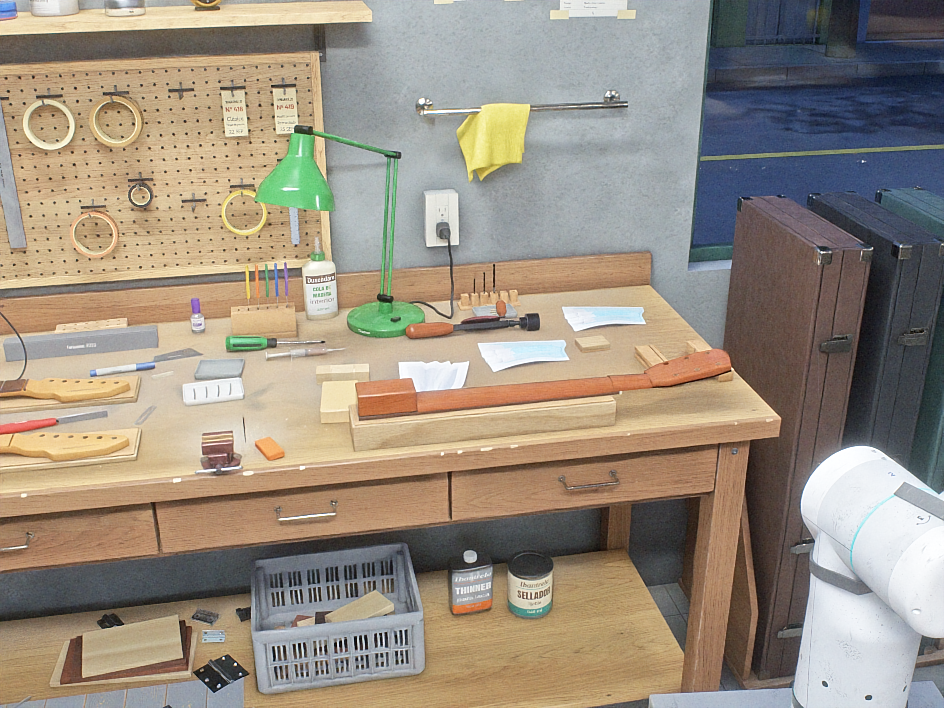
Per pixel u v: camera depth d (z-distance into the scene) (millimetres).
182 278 2264
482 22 2163
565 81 2247
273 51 2108
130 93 2066
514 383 1992
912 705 1362
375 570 2440
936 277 2121
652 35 2242
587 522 2738
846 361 2163
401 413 1762
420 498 1835
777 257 2225
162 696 2207
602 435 1805
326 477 1731
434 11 2136
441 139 2248
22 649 2345
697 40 2265
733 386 1974
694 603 2105
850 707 1140
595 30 2214
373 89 2177
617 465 1886
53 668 2288
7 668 2288
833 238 2117
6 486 1662
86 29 1850
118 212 2157
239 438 1802
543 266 2396
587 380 1834
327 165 2224
